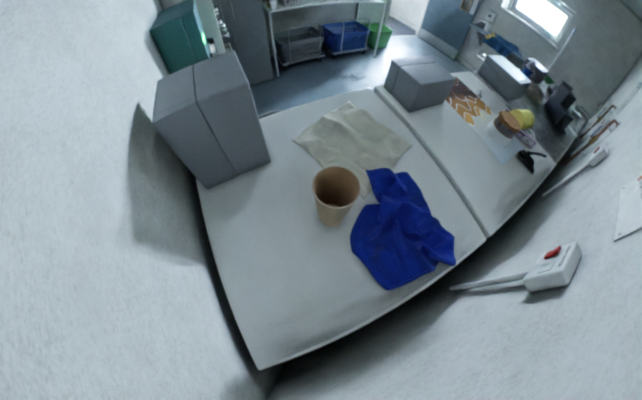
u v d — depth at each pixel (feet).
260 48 6.617
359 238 1.597
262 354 1.268
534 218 1.862
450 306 1.444
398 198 1.799
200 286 1.282
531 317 0.602
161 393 0.454
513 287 0.985
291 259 1.586
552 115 2.641
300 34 8.145
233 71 1.219
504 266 1.405
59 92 0.400
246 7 5.050
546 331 0.447
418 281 1.516
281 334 1.342
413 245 1.513
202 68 1.260
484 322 0.881
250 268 1.544
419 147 2.085
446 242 1.615
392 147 2.029
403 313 2.031
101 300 0.450
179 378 0.601
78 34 0.451
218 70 1.234
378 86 2.506
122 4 0.871
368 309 1.432
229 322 1.423
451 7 7.675
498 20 6.185
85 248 0.469
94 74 0.650
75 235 0.437
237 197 1.798
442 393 0.555
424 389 0.648
